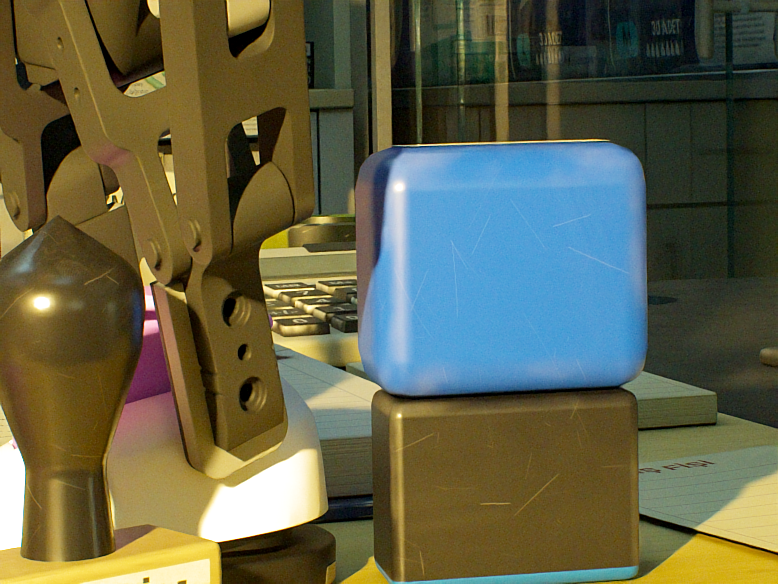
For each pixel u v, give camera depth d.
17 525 0.425
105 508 0.384
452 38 3.544
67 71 0.405
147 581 0.383
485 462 0.444
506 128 3.240
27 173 0.451
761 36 2.510
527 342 0.440
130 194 0.410
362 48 3.562
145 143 0.404
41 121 0.448
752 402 0.715
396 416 0.440
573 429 0.447
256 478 0.436
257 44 0.382
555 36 3.218
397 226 0.435
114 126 0.401
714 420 0.667
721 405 0.710
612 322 0.443
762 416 0.683
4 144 0.455
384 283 0.437
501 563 0.446
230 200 0.391
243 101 0.381
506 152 0.441
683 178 2.672
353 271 0.986
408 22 3.800
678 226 2.691
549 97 3.061
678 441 0.637
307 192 0.399
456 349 0.438
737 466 0.583
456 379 0.439
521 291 0.439
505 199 0.437
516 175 0.438
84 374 0.372
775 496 0.539
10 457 0.436
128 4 0.398
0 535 0.425
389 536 0.445
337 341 0.823
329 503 0.527
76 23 0.400
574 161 0.441
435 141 3.548
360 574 0.467
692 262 2.658
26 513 0.382
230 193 0.392
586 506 0.448
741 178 2.525
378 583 0.457
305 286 0.925
